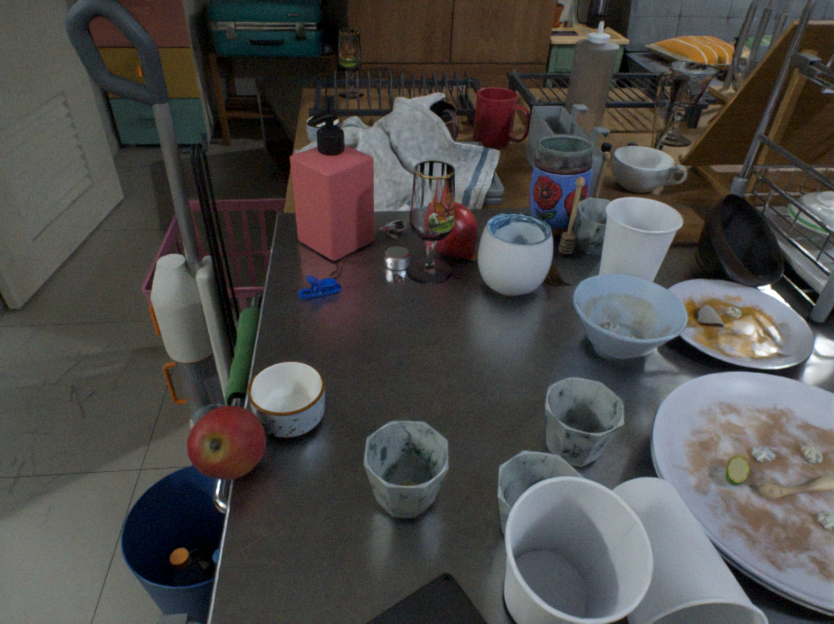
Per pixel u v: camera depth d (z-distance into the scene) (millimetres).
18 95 1894
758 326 700
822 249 721
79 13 820
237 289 1314
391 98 1285
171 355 1172
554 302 735
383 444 501
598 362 650
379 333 678
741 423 568
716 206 738
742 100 976
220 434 481
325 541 472
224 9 2646
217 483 574
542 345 670
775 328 698
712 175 1111
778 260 770
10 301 1928
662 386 623
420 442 507
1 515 1368
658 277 786
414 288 750
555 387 541
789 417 576
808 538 473
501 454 546
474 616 407
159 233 2374
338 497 505
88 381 1714
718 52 2758
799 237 783
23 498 1405
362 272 775
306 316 698
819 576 448
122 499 1411
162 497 1130
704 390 588
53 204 2102
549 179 801
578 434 499
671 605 366
